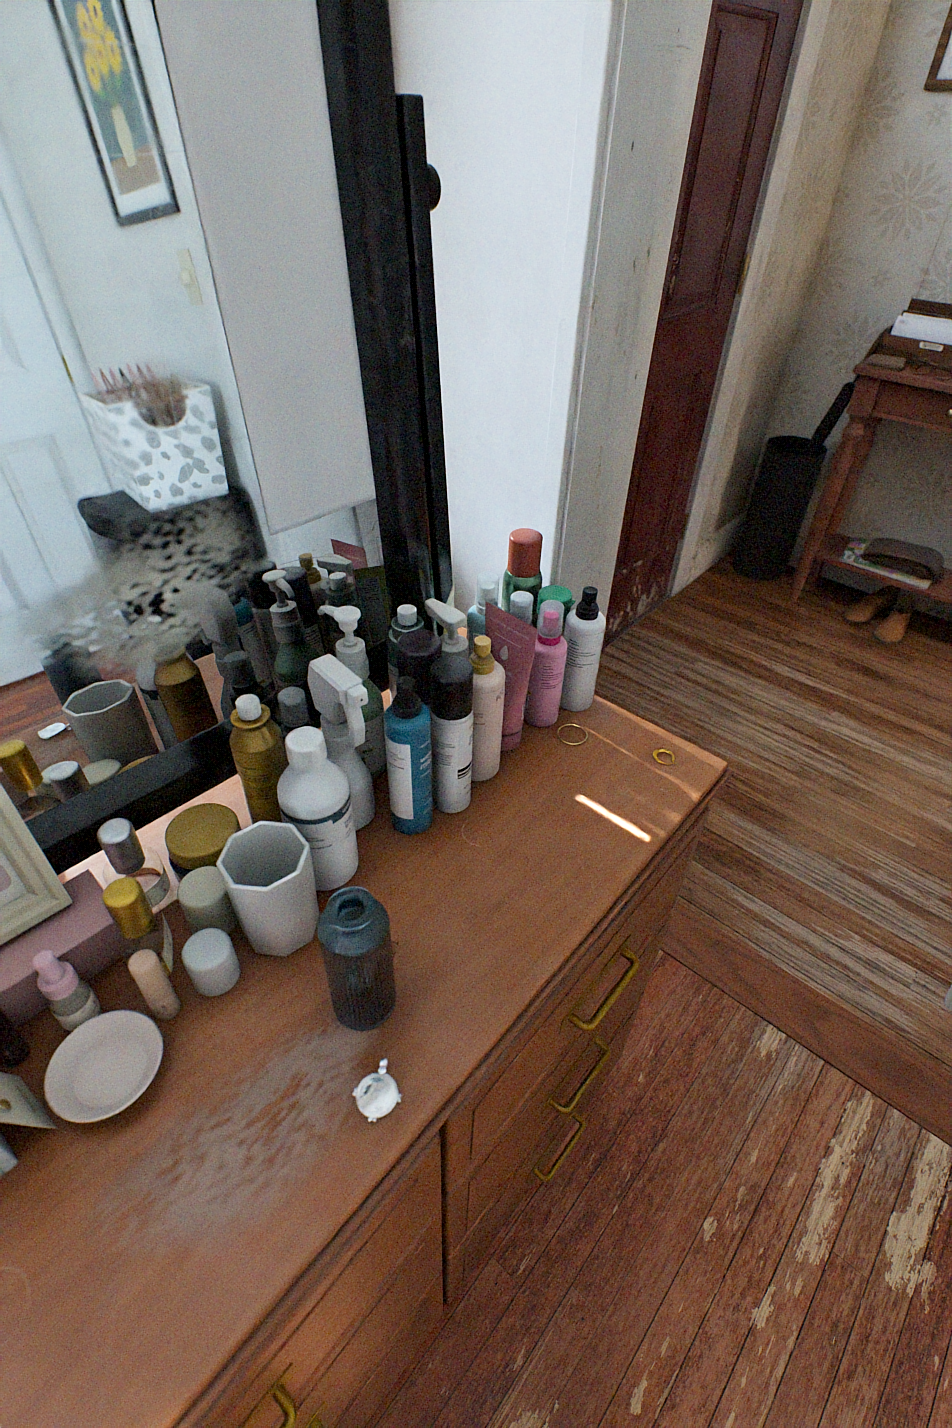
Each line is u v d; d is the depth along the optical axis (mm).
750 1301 1071
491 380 1063
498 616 727
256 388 569
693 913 1580
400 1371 891
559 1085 842
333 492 662
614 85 772
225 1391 435
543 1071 760
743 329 2067
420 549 751
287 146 514
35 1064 535
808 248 2206
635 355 1039
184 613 605
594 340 945
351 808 625
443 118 915
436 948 617
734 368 2138
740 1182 1189
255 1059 542
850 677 2265
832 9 1703
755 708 2134
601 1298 1069
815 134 1915
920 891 1646
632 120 813
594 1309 1059
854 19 1803
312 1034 557
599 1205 1159
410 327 633
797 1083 1313
